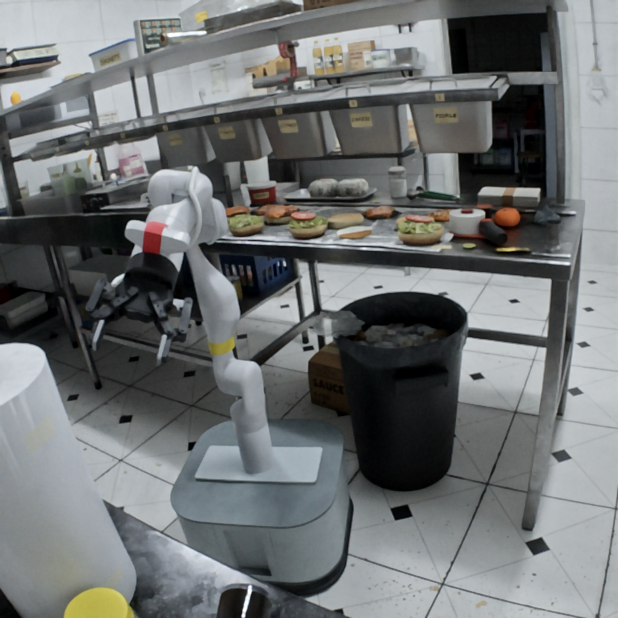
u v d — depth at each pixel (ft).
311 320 7.475
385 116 4.834
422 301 5.759
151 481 6.127
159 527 5.365
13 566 1.734
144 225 2.243
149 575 2.344
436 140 4.741
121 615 1.751
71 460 1.920
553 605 3.771
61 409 1.942
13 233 7.805
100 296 2.226
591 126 9.838
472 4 4.086
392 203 5.732
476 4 4.084
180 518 4.289
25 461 1.679
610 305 8.947
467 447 6.024
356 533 5.024
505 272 3.802
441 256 4.038
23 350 1.998
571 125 10.062
